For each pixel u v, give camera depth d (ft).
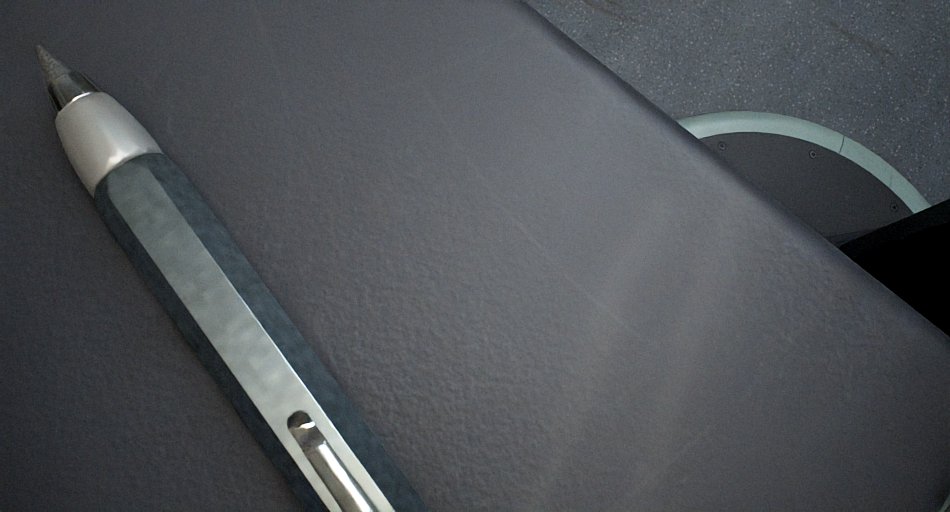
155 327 0.434
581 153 0.482
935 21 3.577
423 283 0.453
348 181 0.465
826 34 3.513
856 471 0.444
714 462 0.439
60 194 0.450
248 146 0.466
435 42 0.494
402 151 0.473
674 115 3.348
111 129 0.422
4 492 0.407
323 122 0.474
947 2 3.609
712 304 0.463
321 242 0.454
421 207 0.465
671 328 0.458
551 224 0.468
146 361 0.429
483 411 0.437
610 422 0.441
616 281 0.462
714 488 0.436
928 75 3.499
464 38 0.496
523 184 0.474
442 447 0.430
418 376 0.439
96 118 0.423
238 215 0.455
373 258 0.454
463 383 0.440
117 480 0.412
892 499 0.442
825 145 2.639
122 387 0.425
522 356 0.446
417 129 0.478
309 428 0.387
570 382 0.445
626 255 0.467
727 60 3.438
